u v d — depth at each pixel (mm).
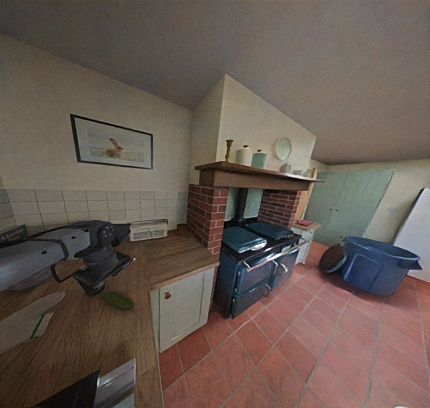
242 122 777
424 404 677
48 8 434
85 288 326
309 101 811
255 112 810
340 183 2306
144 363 313
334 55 527
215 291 1092
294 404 651
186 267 673
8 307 421
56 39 533
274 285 1222
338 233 2355
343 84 667
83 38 522
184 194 1149
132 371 283
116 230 326
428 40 457
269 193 1696
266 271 1031
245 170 701
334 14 405
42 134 645
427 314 1196
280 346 885
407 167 2007
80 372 292
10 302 438
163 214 1094
